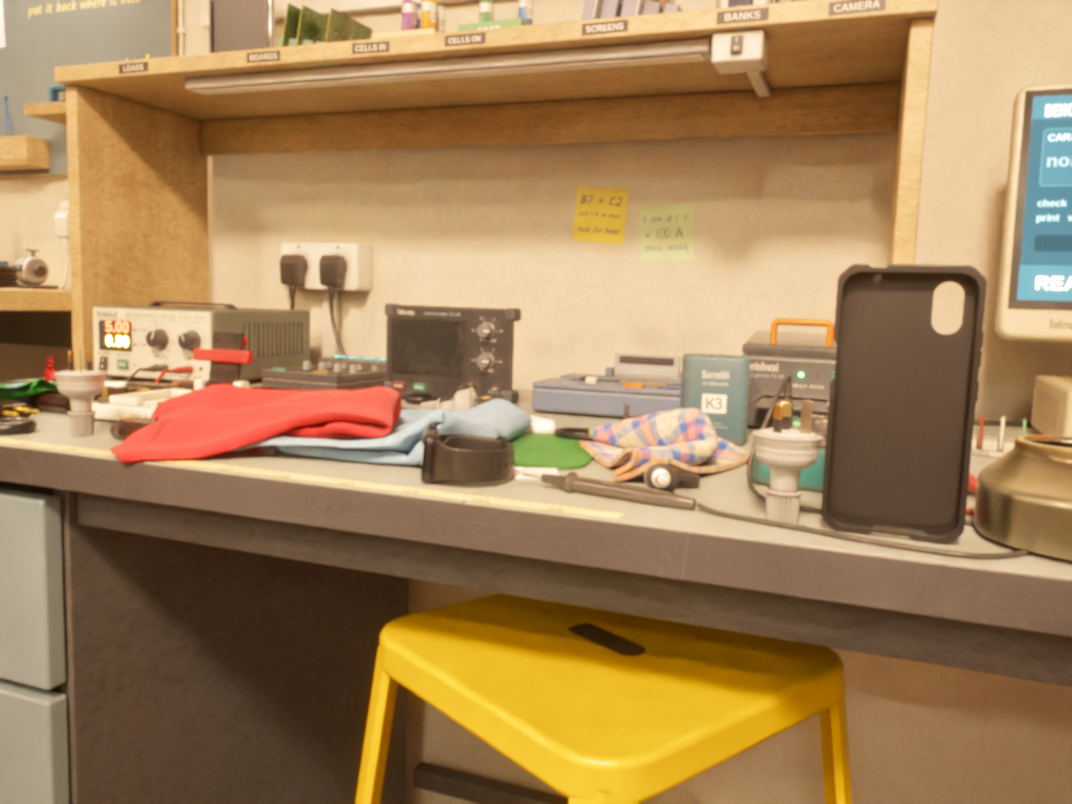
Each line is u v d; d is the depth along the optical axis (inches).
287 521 22.99
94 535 28.82
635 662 24.34
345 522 22.33
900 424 19.12
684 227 45.78
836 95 41.09
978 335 18.00
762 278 44.62
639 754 19.40
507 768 52.70
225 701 35.58
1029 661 18.30
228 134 53.86
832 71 38.75
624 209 46.86
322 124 51.36
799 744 46.16
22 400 33.97
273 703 38.62
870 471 19.45
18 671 28.10
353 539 24.17
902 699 44.06
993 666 18.56
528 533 20.49
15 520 27.50
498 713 21.33
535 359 49.56
